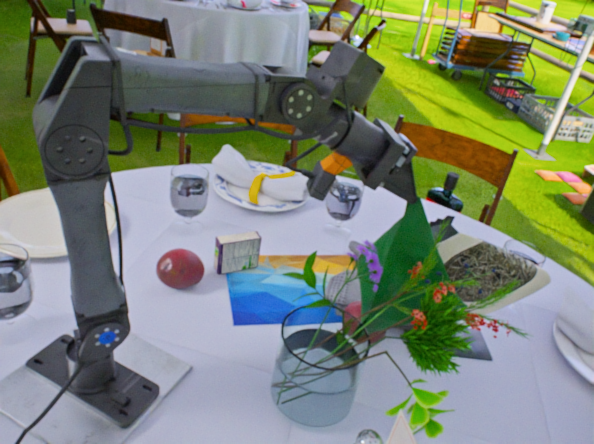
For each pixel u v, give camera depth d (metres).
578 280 1.149
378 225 1.225
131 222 1.078
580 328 0.918
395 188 0.727
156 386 0.710
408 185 0.727
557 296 1.082
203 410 0.711
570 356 0.893
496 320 0.652
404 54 6.650
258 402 0.736
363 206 1.296
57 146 0.479
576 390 0.853
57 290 0.870
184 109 0.540
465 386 0.823
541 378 0.865
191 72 0.524
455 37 5.584
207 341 0.822
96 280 0.598
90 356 0.641
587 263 2.731
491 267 0.795
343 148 0.661
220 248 0.936
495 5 6.254
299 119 0.599
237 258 0.967
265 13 3.447
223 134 3.491
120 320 0.645
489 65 5.491
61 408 0.669
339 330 0.705
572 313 0.933
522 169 3.778
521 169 3.775
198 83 0.529
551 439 0.759
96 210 0.551
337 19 6.696
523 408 0.802
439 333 0.641
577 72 3.729
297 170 0.702
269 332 0.861
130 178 1.238
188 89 0.527
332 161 0.688
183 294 0.910
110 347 0.649
